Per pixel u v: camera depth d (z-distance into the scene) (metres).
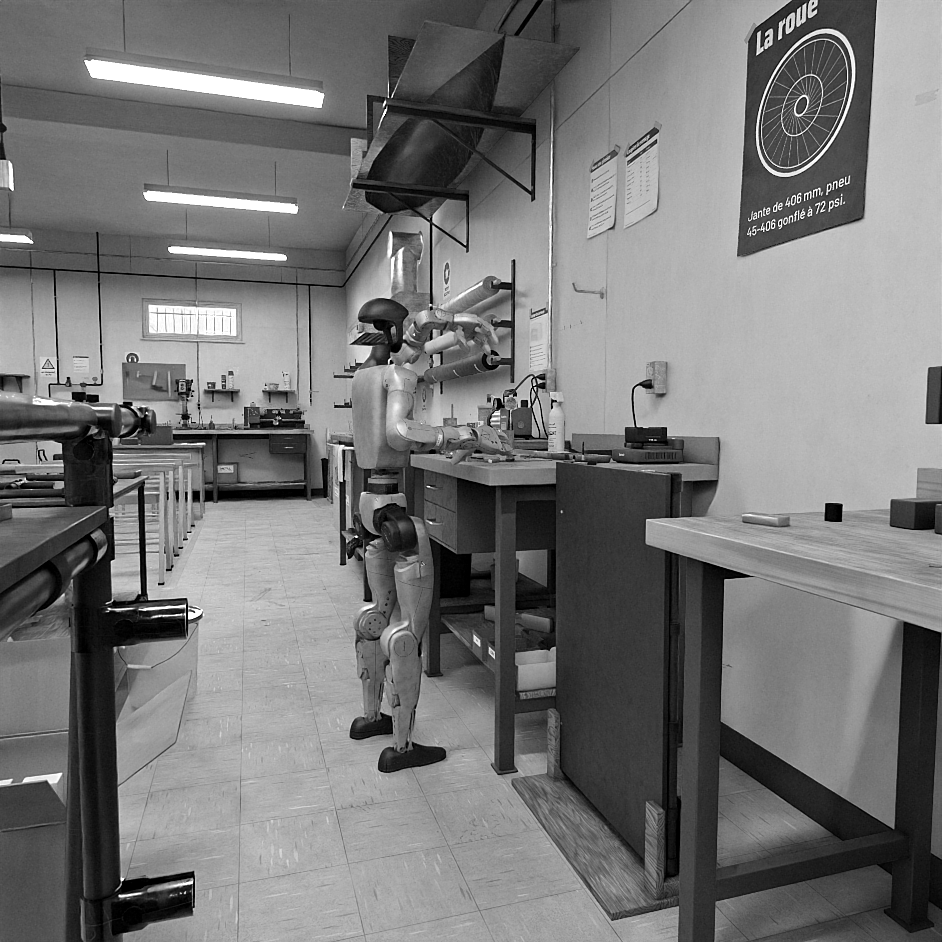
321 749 2.107
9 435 0.346
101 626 0.562
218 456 9.279
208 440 9.230
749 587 1.947
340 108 5.245
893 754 1.518
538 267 3.305
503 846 1.623
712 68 2.060
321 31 4.220
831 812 1.677
